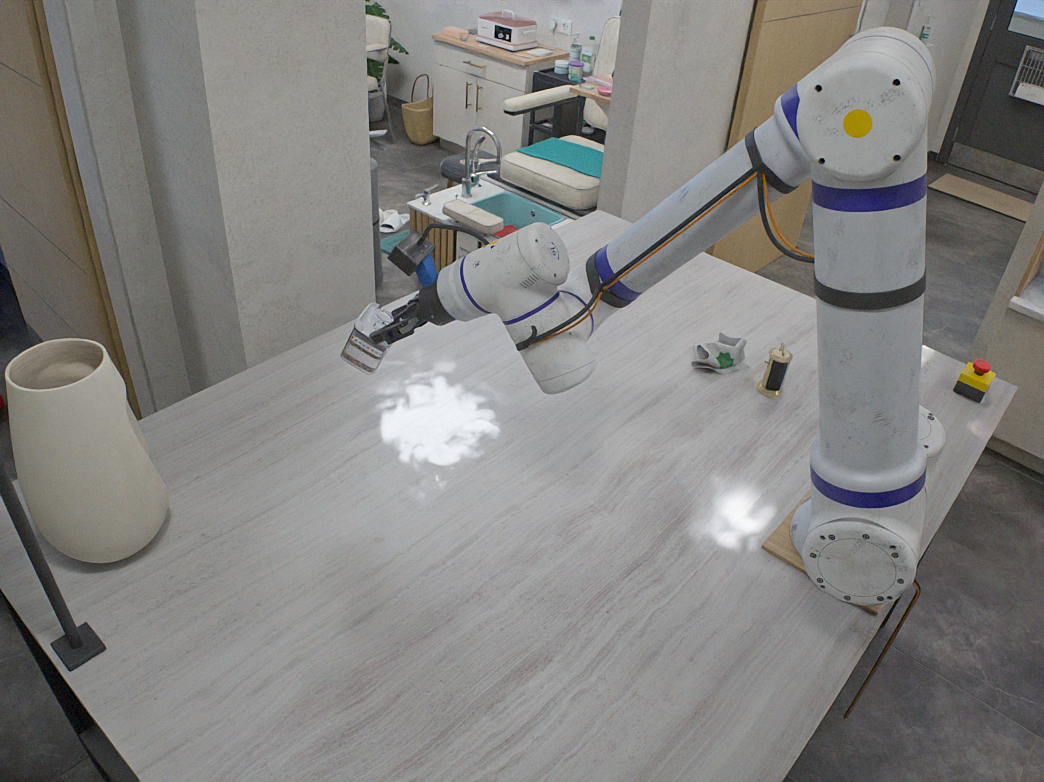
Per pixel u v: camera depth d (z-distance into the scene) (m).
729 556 1.383
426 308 1.276
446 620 1.233
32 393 1.048
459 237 3.561
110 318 2.305
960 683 2.264
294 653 1.162
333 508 1.405
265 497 1.413
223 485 1.428
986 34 5.483
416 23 5.582
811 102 0.831
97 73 1.797
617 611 1.271
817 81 0.819
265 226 1.910
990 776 2.025
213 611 1.208
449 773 1.034
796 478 1.561
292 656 1.157
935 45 5.090
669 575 1.339
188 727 1.051
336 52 1.832
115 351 2.383
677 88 2.992
